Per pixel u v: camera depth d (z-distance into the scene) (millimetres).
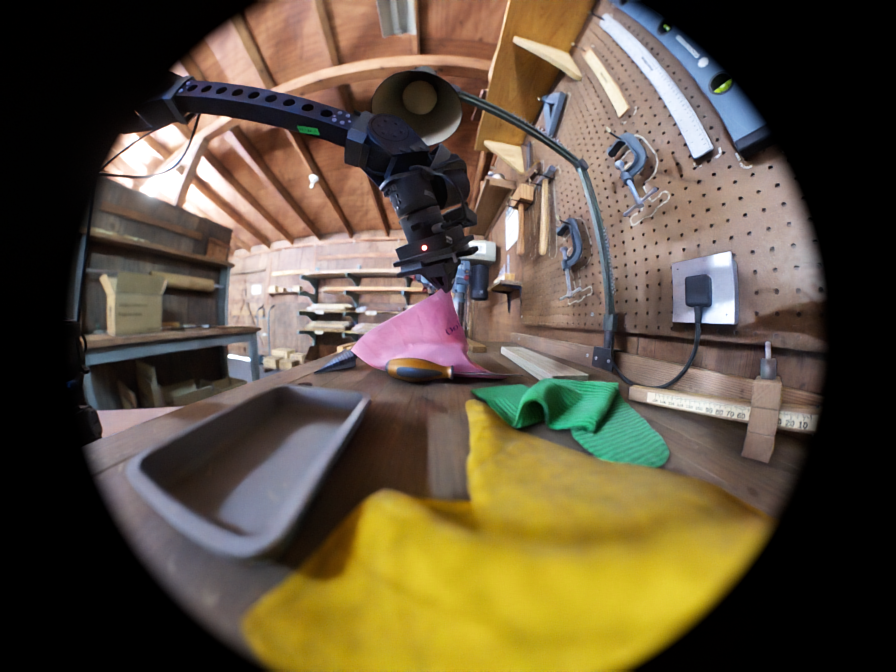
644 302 245
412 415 158
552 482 60
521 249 681
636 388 162
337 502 62
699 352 151
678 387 155
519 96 407
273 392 122
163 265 570
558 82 290
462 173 213
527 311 765
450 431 136
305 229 2572
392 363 243
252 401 98
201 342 743
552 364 300
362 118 138
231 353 2907
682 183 125
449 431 136
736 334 90
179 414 68
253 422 93
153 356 540
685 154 99
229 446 66
